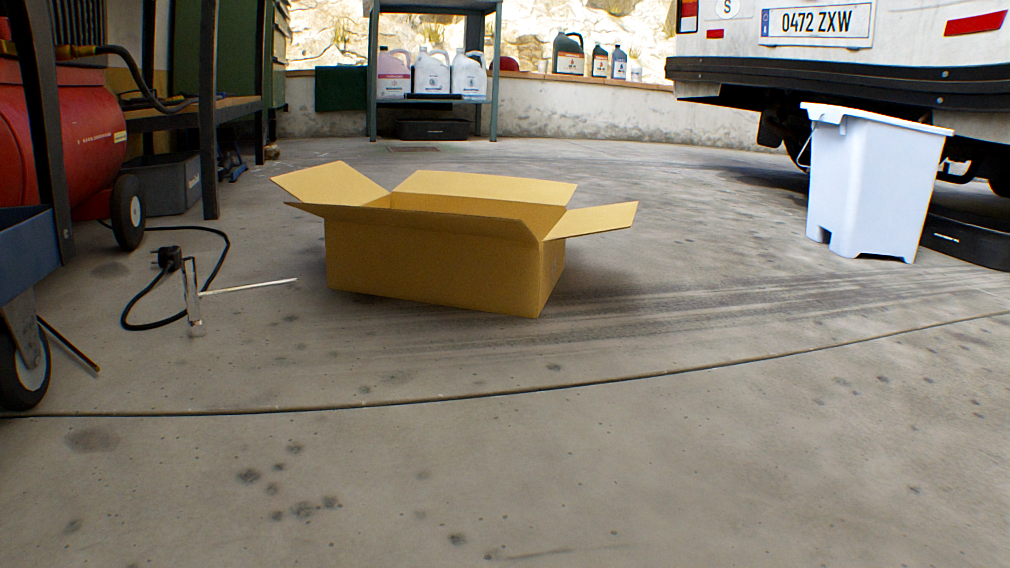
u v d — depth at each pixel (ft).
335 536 1.173
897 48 4.080
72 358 1.792
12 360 1.319
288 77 9.678
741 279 3.073
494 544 1.188
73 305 2.271
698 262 3.349
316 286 2.683
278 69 8.042
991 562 1.027
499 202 3.071
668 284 2.929
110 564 0.956
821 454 1.483
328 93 9.893
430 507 1.297
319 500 1.285
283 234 3.565
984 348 2.203
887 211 3.559
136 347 1.942
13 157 1.786
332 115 10.157
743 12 6.123
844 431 1.592
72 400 1.529
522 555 1.157
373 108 9.106
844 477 1.365
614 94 11.450
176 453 1.377
